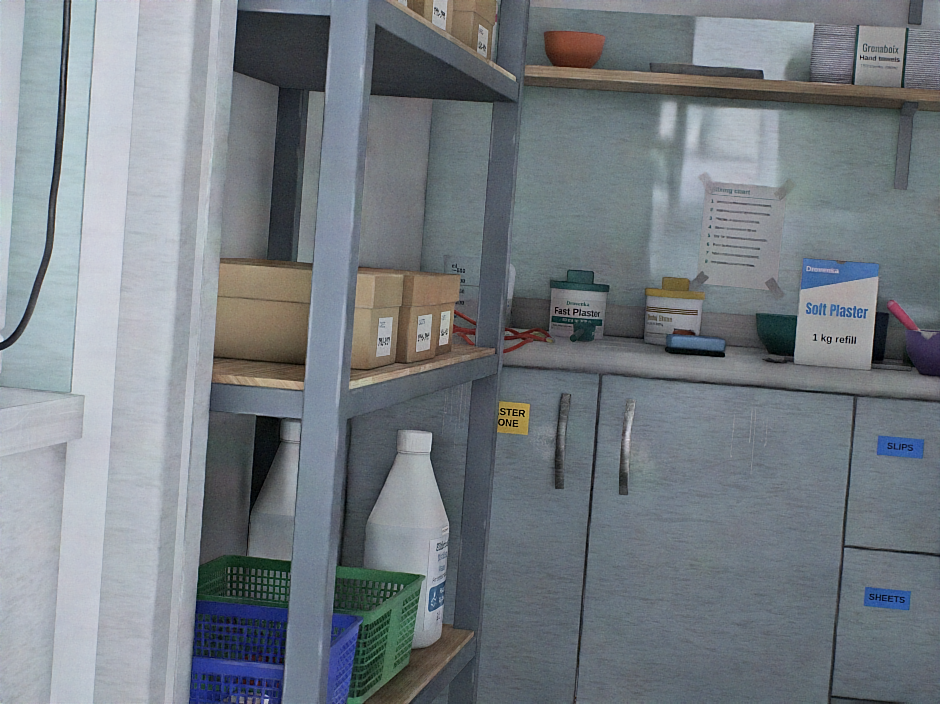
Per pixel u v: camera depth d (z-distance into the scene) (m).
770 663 3.281
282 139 2.805
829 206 3.819
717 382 3.296
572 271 3.699
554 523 3.328
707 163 3.852
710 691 3.298
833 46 3.659
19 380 1.731
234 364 2.031
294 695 1.875
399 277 2.210
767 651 3.281
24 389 1.736
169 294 1.710
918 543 3.235
